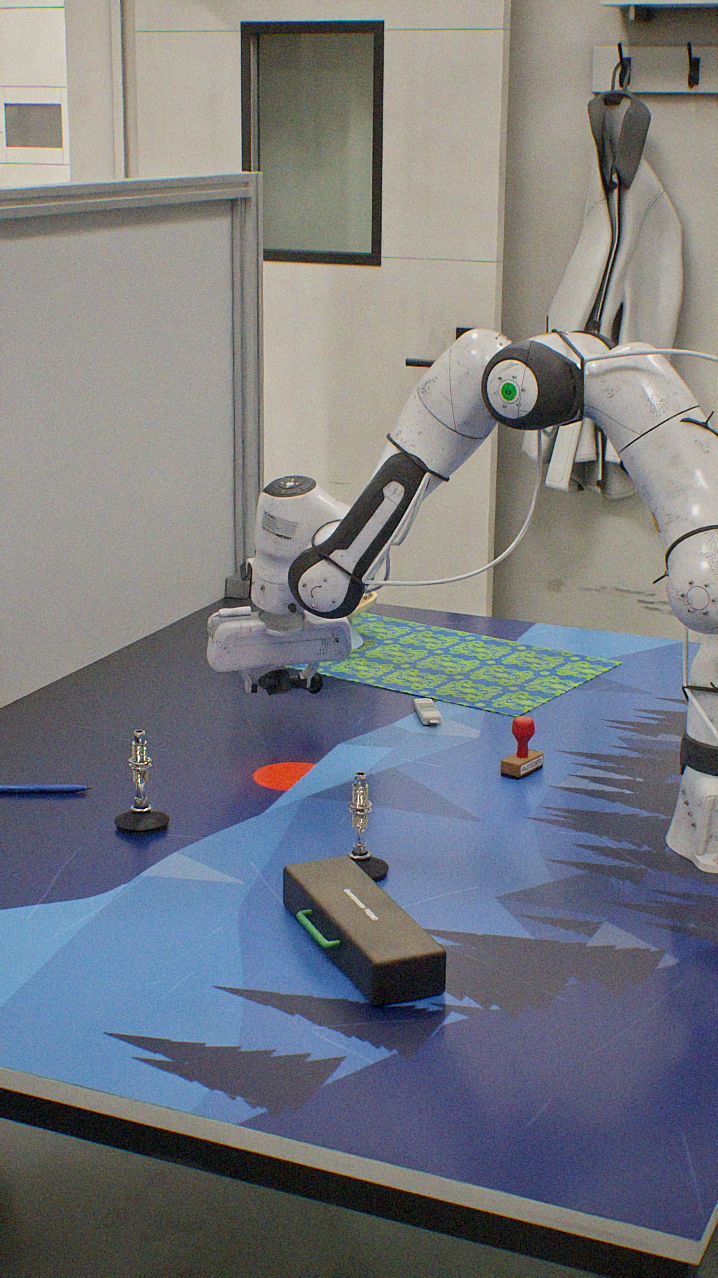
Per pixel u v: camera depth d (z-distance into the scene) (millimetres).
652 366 2111
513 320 4401
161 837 2223
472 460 4308
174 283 3005
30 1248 2661
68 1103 1671
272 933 1969
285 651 2545
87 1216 2739
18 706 2699
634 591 4457
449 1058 1714
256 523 2443
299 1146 1578
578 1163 1546
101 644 2931
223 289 3161
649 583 4438
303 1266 2626
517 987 1853
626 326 4152
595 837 2235
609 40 4150
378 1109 1626
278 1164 1604
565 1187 1511
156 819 2243
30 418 2670
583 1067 1700
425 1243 2682
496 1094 1653
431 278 4236
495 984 1859
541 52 4215
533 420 2132
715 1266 2635
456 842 2216
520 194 4317
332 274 4332
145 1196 2790
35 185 2586
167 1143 1649
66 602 2820
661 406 2096
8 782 2397
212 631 2509
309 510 2413
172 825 2260
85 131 4560
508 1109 1628
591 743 2565
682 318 4245
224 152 4363
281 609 2477
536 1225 1512
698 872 2136
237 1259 2641
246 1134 1598
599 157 4113
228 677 2844
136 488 2972
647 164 4105
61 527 2781
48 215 2649
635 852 2192
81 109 4549
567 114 4228
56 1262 2630
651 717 2677
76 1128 1688
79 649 2871
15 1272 2607
